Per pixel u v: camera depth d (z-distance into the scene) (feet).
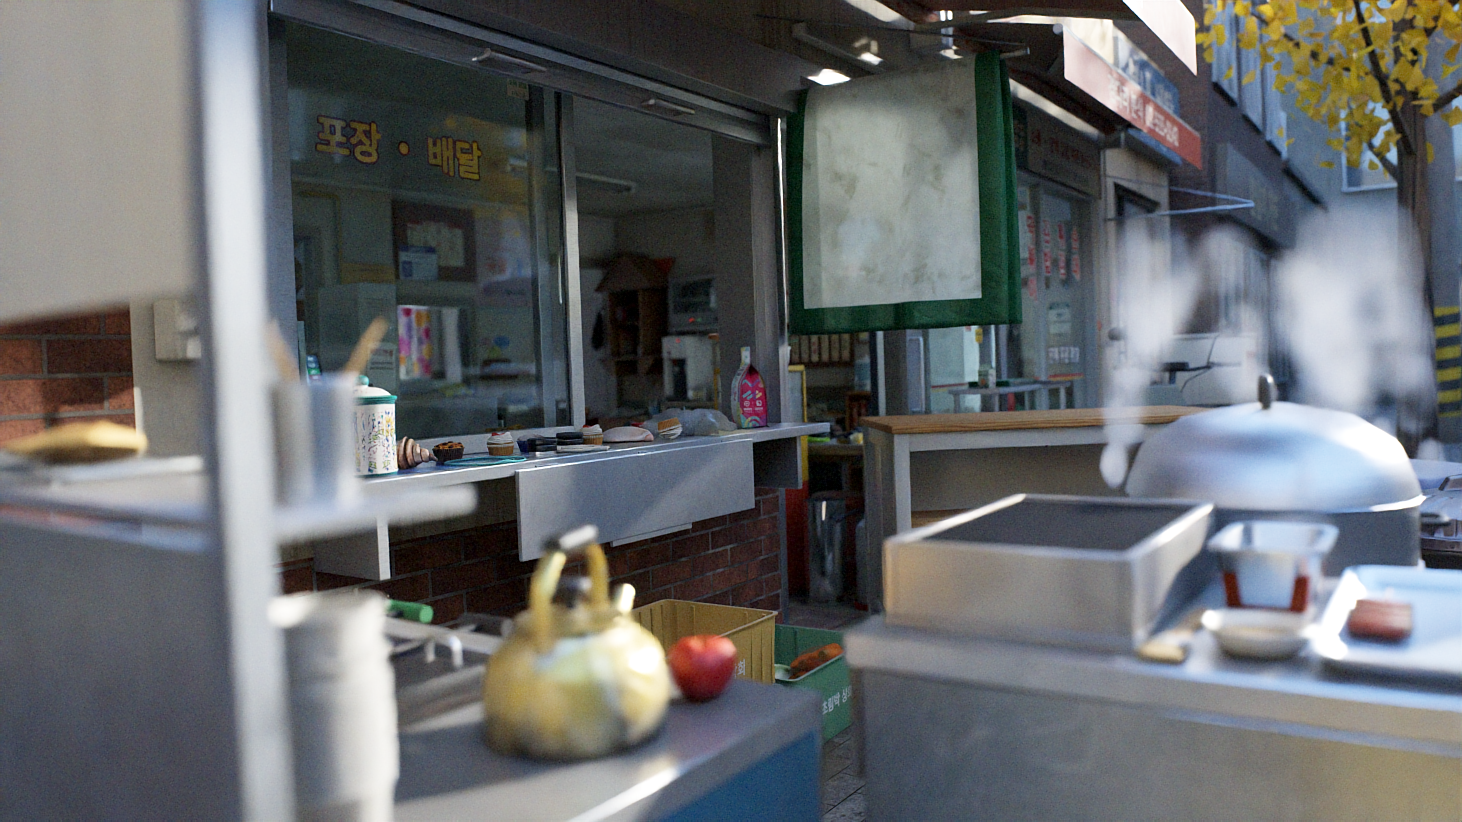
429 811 2.480
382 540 6.778
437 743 2.948
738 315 11.792
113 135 1.886
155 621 1.894
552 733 2.749
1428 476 11.044
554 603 9.076
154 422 6.290
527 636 2.890
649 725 2.869
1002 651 3.102
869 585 13.324
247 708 1.740
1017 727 3.080
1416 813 2.501
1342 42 21.937
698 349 28.146
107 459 2.575
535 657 2.815
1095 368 22.426
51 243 2.053
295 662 1.985
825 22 11.260
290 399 1.978
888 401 15.312
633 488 8.595
